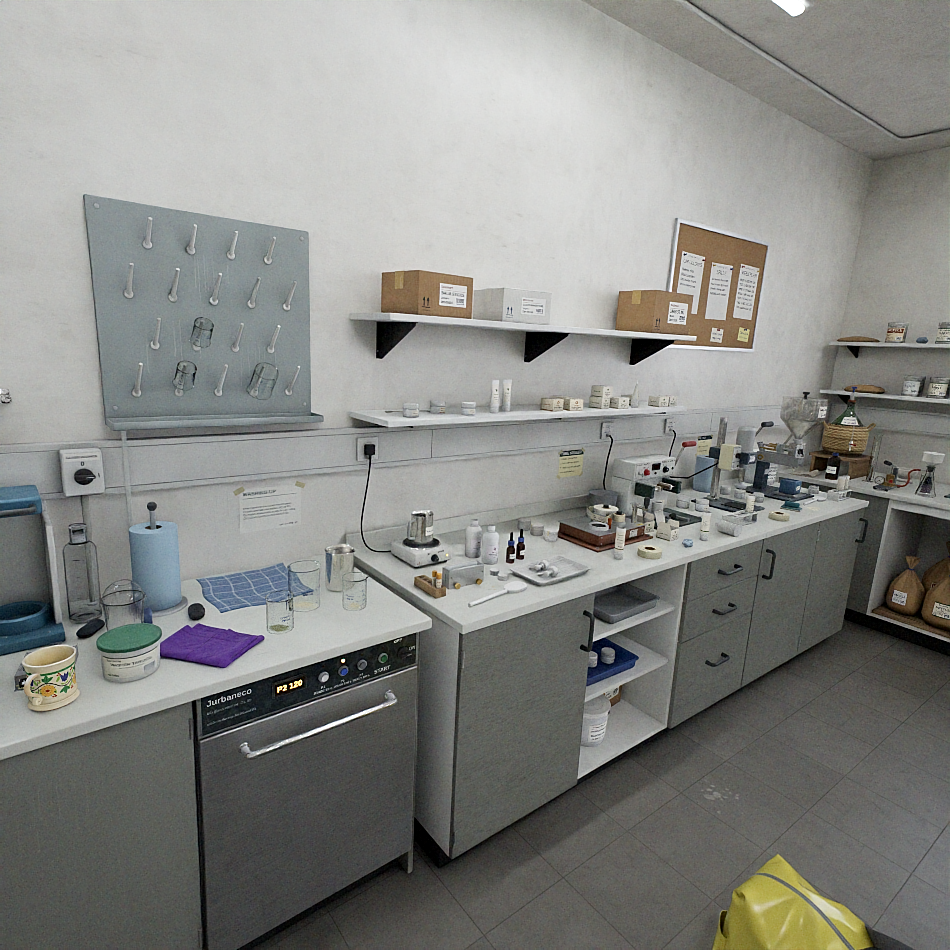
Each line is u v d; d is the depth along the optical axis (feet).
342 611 5.810
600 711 7.975
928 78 9.948
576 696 7.052
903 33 8.628
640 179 9.465
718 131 10.400
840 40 8.851
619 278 9.629
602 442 9.962
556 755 7.038
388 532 7.745
